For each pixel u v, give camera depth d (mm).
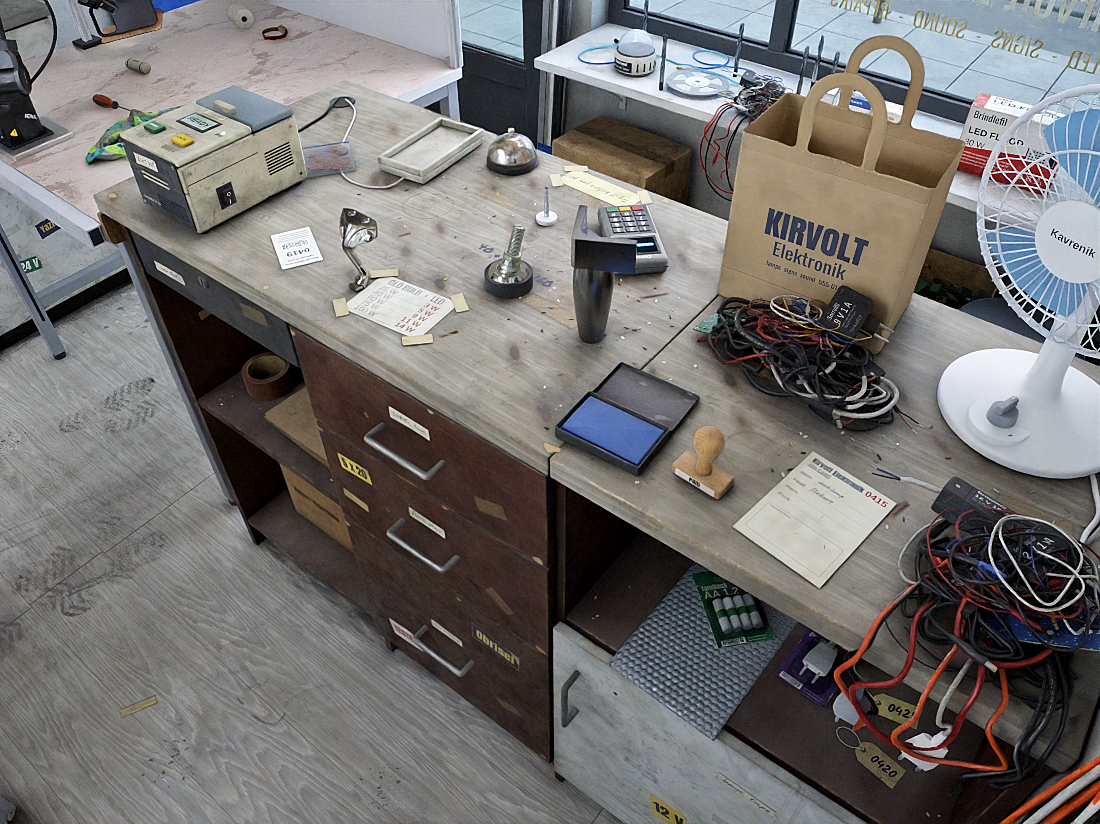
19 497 2091
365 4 2093
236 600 1882
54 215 1575
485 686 1486
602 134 2730
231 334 1649
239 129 1205
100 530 2019
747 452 926
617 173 2588
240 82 1947
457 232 1240
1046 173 1936
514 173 1356
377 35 2130
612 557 1227
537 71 2939
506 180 1349
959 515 801
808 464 911
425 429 1061
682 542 853
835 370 969
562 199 1307
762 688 1095
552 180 1346
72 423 2281
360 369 1081
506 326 1082
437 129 1443
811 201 970
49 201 1572
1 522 2033
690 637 1149
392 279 1154
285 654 1787
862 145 1034
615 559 1243
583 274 976
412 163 1357
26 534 2008
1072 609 715
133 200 1310
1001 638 701
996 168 1995
